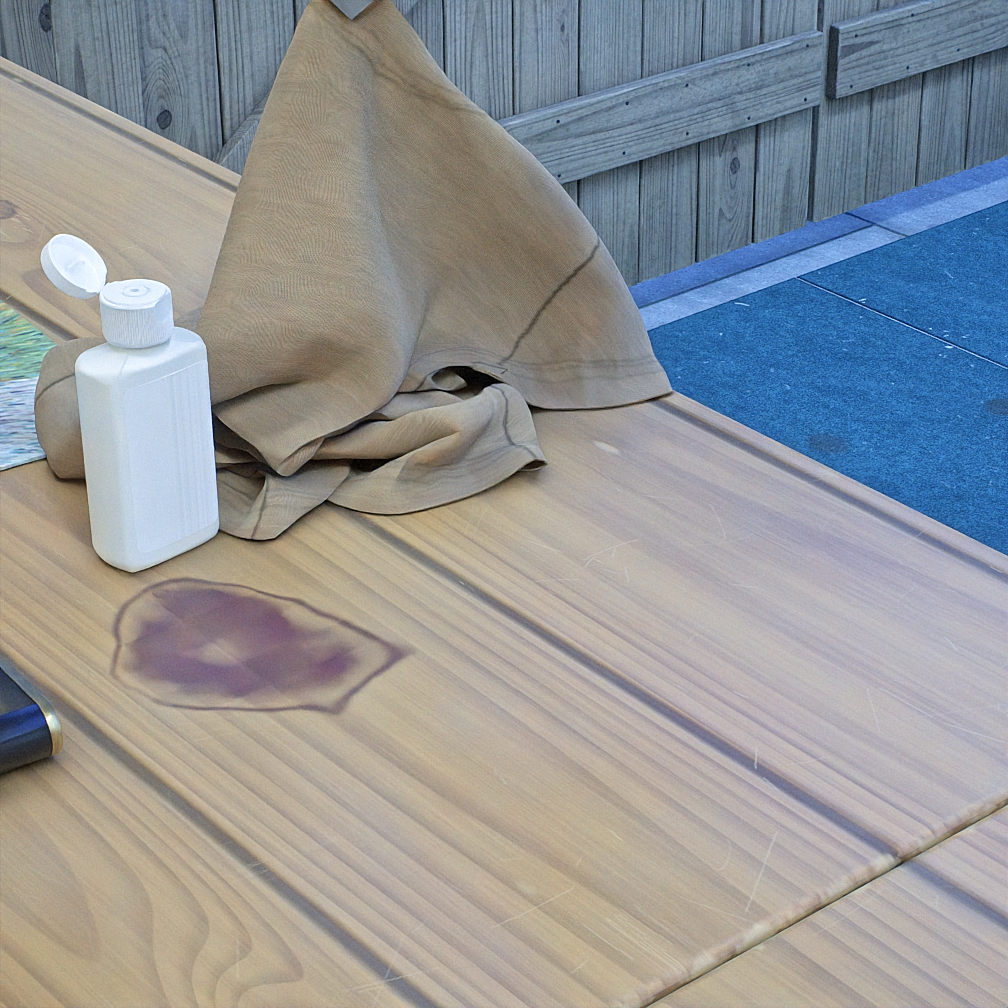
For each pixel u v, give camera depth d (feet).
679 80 10.412
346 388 2.926
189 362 2.717
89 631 2.672
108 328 2.673
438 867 2.304
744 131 10.879
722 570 2.773
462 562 2.793
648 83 10.310
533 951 2.197
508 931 2.222
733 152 10.884
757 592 2.731
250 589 2.742
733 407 10.117
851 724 2.504
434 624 2.678
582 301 3.140
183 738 2.493
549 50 9.992
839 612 2.693
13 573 2.781
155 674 2.593
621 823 2.362
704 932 2.218
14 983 2.165
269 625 2.676
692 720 2.513
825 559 2.792
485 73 9.824
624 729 2.500
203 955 2.196
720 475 2.968
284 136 2.881
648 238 10.745
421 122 3.002
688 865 2.304
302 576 2.769
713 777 2.426
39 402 3.039
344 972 2.174
